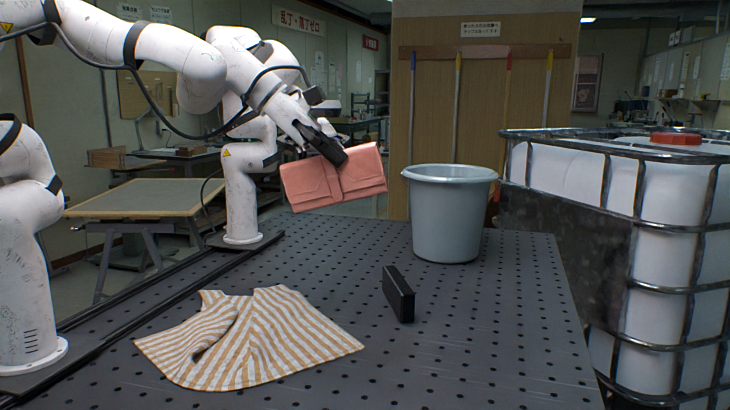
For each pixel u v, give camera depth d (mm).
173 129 843
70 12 768
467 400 829
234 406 806
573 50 3041
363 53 10238
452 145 3312
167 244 4407
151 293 1242
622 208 1733
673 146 2086
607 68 10496
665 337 1691
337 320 1109
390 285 1178
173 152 4224
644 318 1703
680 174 1605
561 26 3033
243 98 881
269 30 6544
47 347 879
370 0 8571
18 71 3390
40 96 3558
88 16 778
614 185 1764
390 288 1179
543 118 3118
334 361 942
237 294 1242
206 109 881
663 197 1607
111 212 2220
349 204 6017
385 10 9618
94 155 3626
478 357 963
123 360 937
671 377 1734
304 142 906
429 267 1447
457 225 1426
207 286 1290
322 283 1319
